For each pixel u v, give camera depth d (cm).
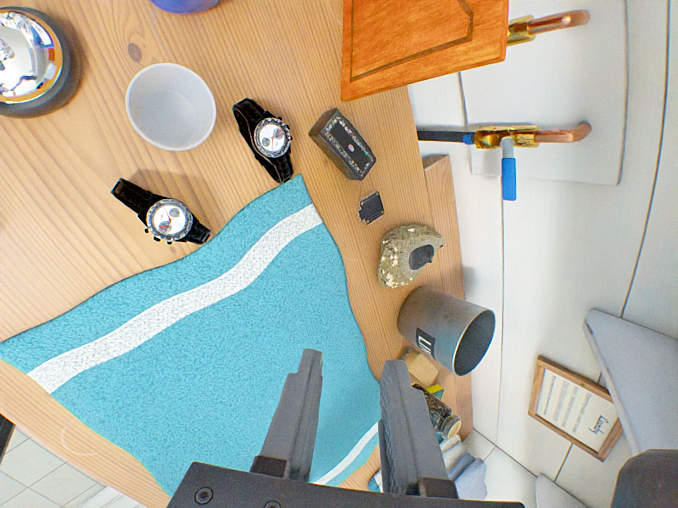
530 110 32.9
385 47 26.9
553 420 59.4
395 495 7.0
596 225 34.9
